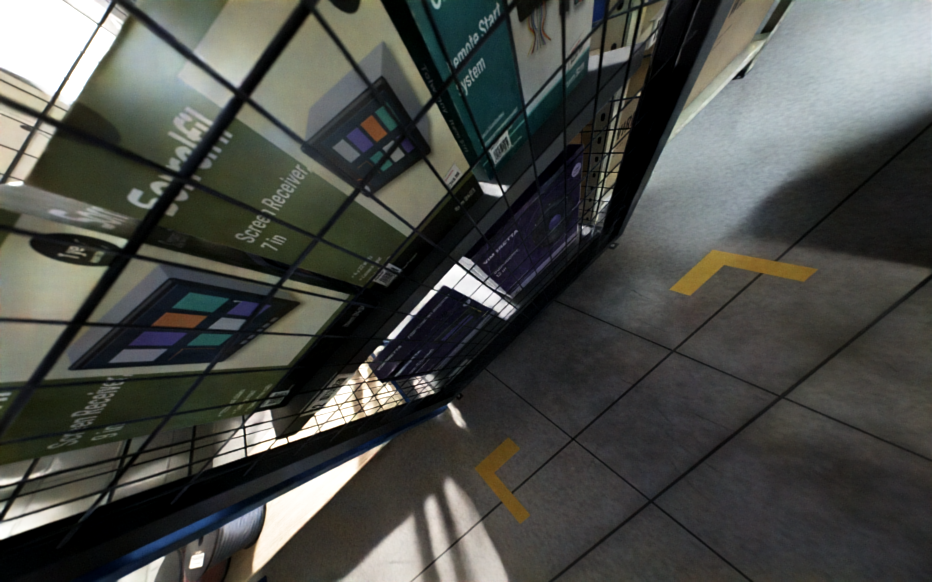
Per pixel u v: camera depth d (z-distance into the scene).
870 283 0.422
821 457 0.381
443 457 0.708
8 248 0.108
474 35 0.168
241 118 0.121
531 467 0.582
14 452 0.161
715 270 0.542
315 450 0.298
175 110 0.107
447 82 0.110
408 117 0.171
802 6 0.670
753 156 0.591
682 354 0.517
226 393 0.244
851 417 0.381
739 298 0.504
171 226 0.131
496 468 0.621
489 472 0.626
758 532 0.385
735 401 0.451
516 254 0.466
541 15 0.189
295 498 0.722
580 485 0.521
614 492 0.489
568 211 0.477
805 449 0.392
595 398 0.568
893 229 0.432
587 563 0.471
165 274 0.149
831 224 0.475
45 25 0.816
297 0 0.108
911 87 0.491
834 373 0.405
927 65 0.492
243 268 0.175
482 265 0.409
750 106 0.639
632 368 0.553
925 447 0.341
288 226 0.106
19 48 0.815
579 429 0.561
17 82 0.848
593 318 0.640
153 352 0.175
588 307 0.657
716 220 0.580
